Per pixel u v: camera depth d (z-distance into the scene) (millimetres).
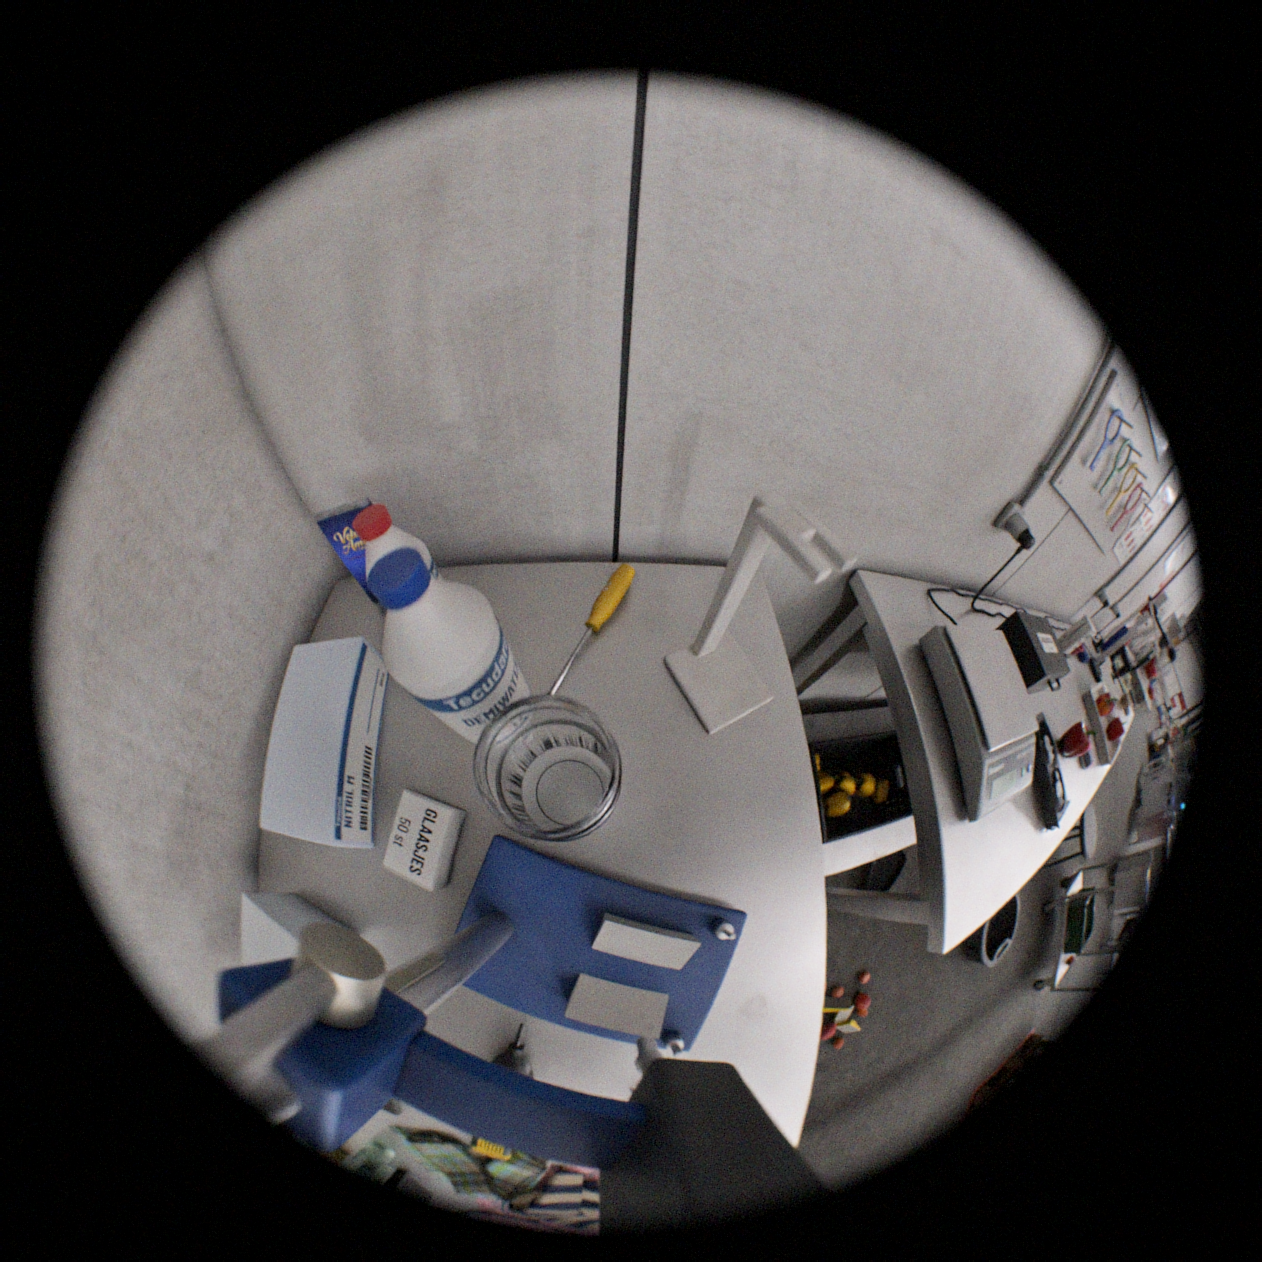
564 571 443
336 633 382
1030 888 643
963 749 297
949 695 335
